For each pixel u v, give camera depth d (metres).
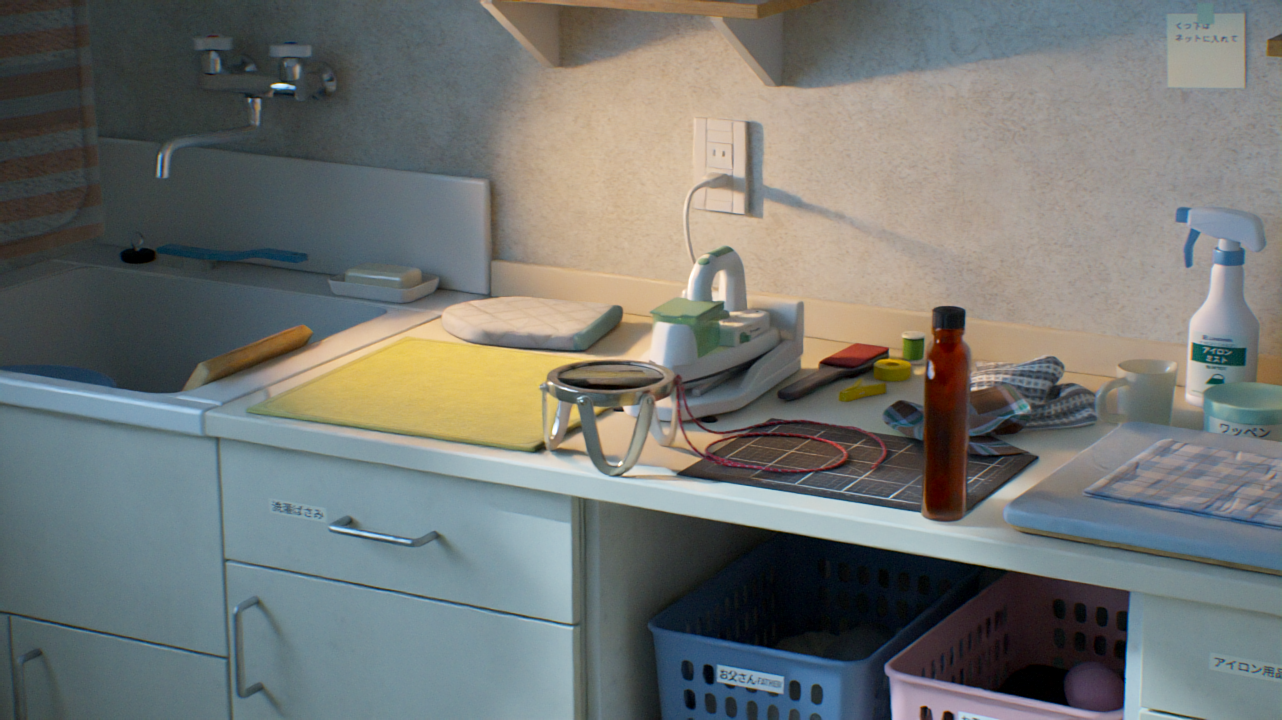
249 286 3.579
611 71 3.368
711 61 3.299
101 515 3.170
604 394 2.778
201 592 3.130
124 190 3.757
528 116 3.442
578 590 2.893
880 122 3.215
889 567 3.190
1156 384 3.121
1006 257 3.185
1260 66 2.986
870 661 2.839
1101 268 3.133
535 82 3.424
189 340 3.639
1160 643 2.579
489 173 3.492
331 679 3.070
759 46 3.195
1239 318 2.989
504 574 2.919
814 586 3.240
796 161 3.281
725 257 3.082
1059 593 3.097
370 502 2.978
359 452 2.942
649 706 3.031
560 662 2.914
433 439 2.926
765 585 3.198
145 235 3.761
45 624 3.258
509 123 3.458
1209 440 2.832
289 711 3.112
